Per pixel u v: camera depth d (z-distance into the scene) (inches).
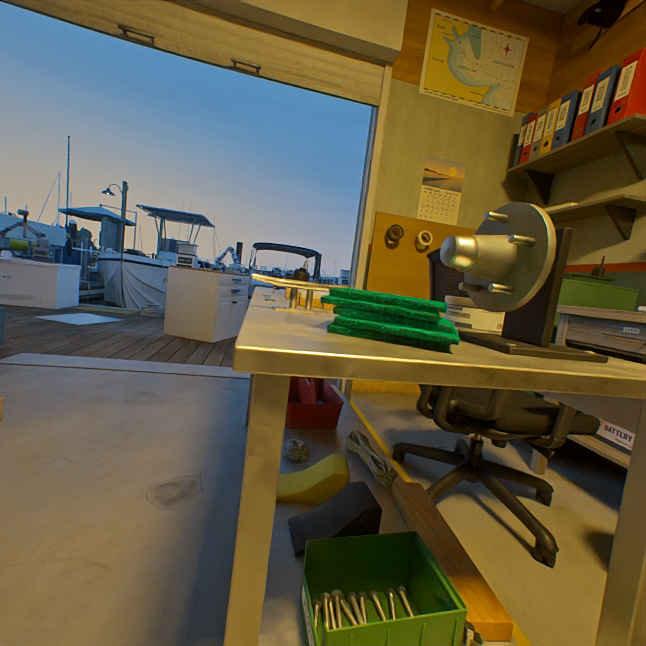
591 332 53.62
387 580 24.78
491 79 92.84
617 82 66.55
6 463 45.88
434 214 94.51
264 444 11.97
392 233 92.08
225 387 85.65
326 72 81.64
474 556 39.30
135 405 68.14
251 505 12.17
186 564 33.47
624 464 48.99
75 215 458.35
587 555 42.40
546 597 35.44
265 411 11.82
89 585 30.56
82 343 109.56
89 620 27.85
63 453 49.25
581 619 33.75
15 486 41.78
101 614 28.33
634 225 70.17
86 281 271.90
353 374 11.46
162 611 28.94
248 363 10.70
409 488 35.98
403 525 32.15
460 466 48.37
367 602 23.76
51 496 40.64
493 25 91.13
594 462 69.06
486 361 13.30
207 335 135.48
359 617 22.04
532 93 95.88
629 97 64.14
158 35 73.80
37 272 162.17
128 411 65.07
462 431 45.61
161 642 26.76
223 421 66.12
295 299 23.85
